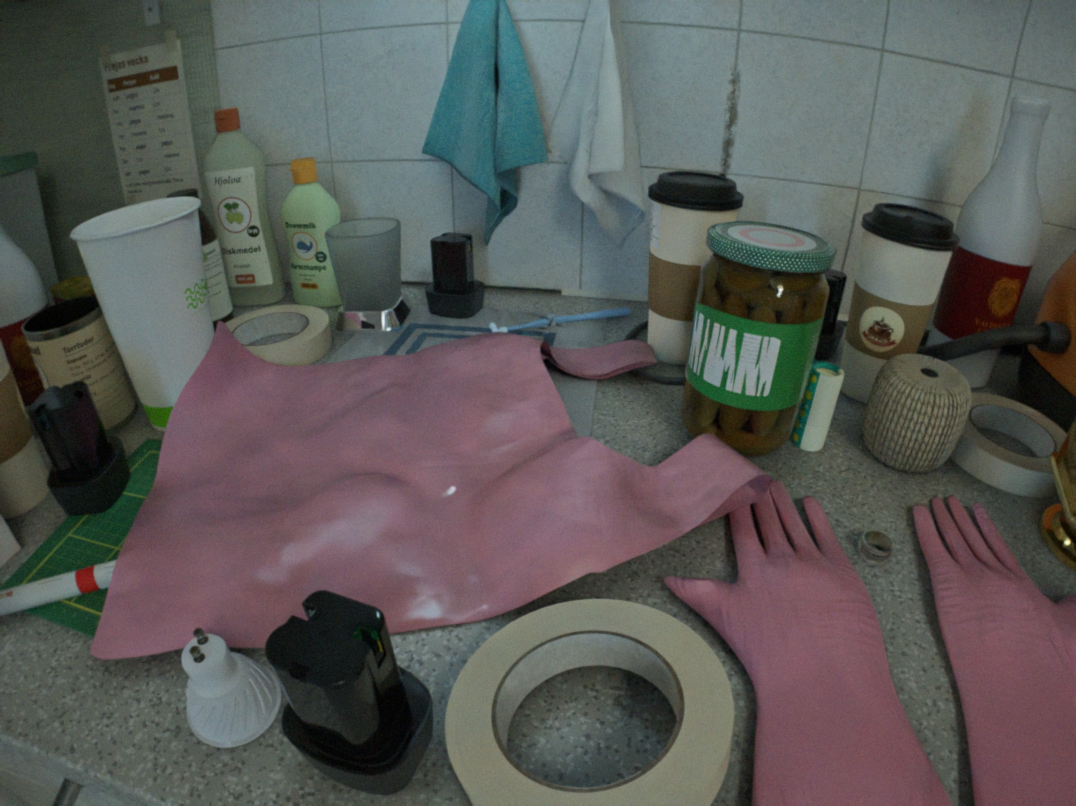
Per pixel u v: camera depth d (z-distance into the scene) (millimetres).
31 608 286
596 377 529
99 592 304
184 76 623
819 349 569
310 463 417
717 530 373
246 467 408
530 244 683
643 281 687
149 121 655
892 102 535
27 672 253
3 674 250
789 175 597
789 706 256
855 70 526
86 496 348
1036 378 486
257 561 312
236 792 221
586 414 483
